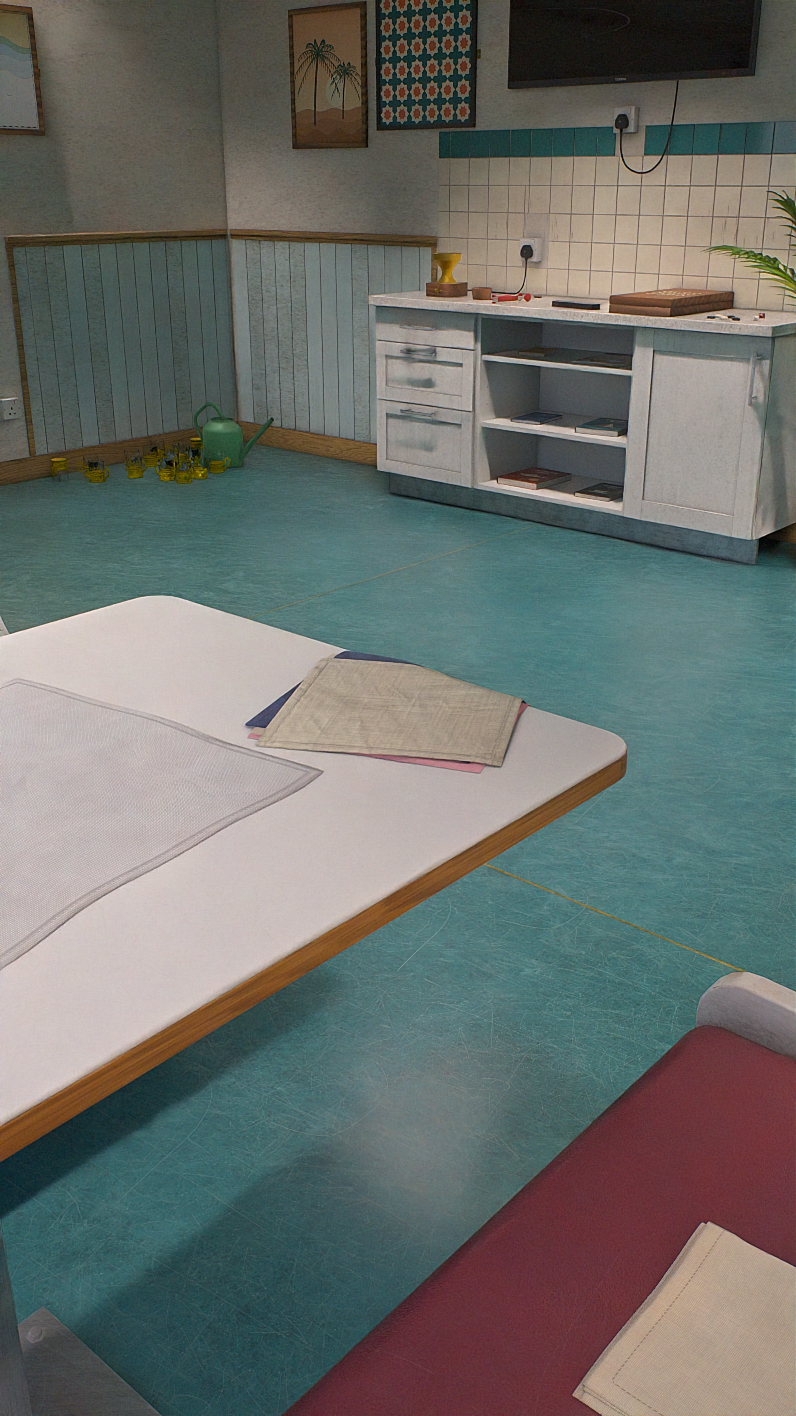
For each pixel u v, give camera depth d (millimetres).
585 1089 1822
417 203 5247
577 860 2437
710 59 4203
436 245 5233
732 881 2364
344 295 5648
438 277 5283
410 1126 1750
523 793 1053
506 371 4900
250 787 1062
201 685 1279
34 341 5384
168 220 5749
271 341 6035
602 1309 907
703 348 4133
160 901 895
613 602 3935
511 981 2068
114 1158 1692
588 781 1091
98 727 1178
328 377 5860
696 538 4435
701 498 4308
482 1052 1899
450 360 4828
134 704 1232
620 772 1132
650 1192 1013
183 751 1129
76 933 856
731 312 4333
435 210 5198
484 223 5056
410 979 2072
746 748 2920
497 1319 899
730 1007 1229
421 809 1026
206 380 6141
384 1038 1930
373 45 5159
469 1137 1730
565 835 2530
